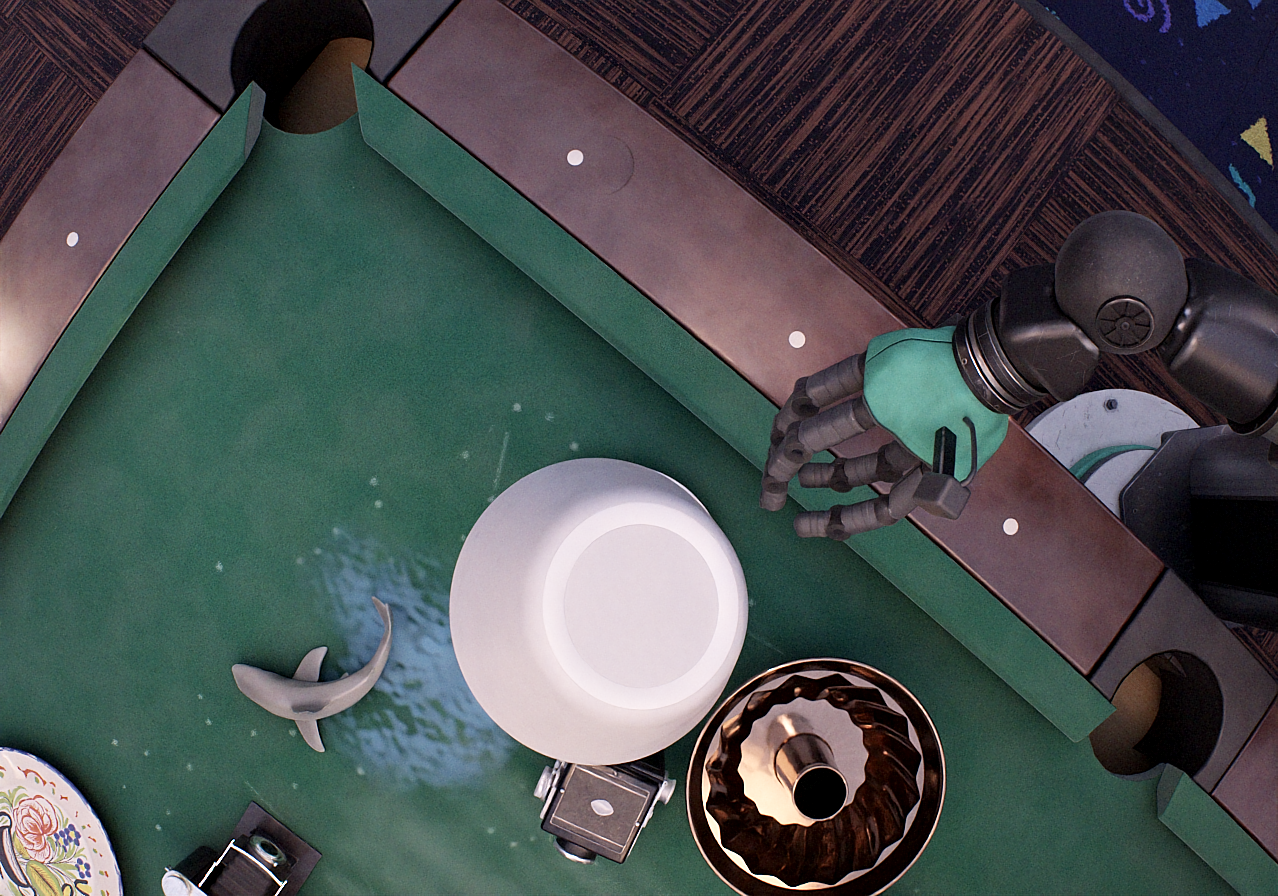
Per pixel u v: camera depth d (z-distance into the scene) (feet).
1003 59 5.713
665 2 5.746
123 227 3.099
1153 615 3.026
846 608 3.188
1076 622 3.036
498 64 3.089
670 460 3.203
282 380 3.224
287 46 3.437
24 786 3.185
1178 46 5.699
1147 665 3.629
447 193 3.086
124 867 3.206
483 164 3.096
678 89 5.736
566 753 2.239
